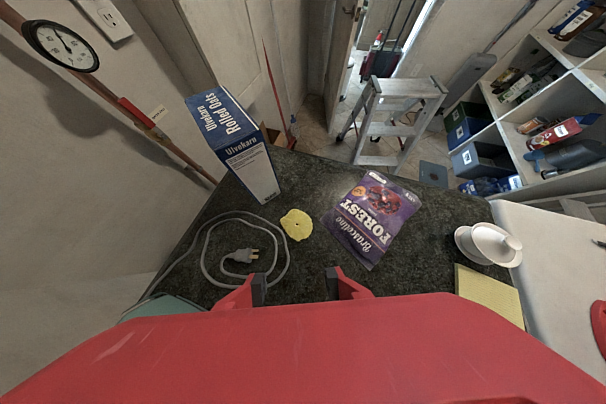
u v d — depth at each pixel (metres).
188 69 0.500
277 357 0.051
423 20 1.253
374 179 0.329
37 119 0.302
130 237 0.523
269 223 0.320
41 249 0.352
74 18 0.309
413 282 0.267
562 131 0.870
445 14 1.187
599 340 0.264
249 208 0.344
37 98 0.296
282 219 0.323
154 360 0.053
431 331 0.056
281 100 1.394
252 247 0.302
